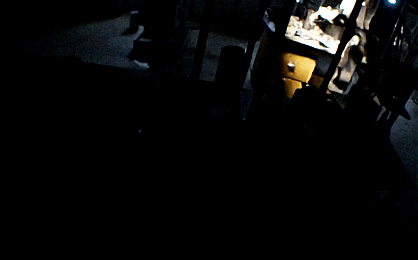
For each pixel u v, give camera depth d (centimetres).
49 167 118.6
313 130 86.4
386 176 75.8
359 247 130.3
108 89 82.7
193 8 428.4
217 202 90.0
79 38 293.5
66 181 115.3
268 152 73.6
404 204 167.6
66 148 149.3
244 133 76.5
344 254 125.5
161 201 121.3
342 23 145.5
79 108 71.7
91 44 282.5
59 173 117.7
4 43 256.2
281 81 88.6
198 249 107.8
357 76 410.9
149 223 110.1
